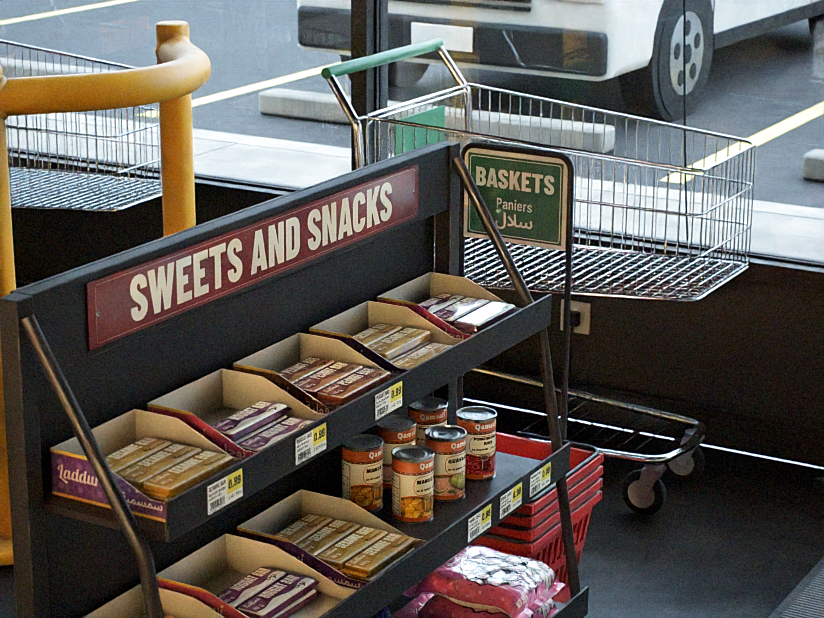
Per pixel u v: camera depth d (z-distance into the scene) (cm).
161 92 409.5
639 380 495.7
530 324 251.2
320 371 225.2
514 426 501.2
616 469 472.1
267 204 224.3
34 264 591.6
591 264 456.1
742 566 416.8
